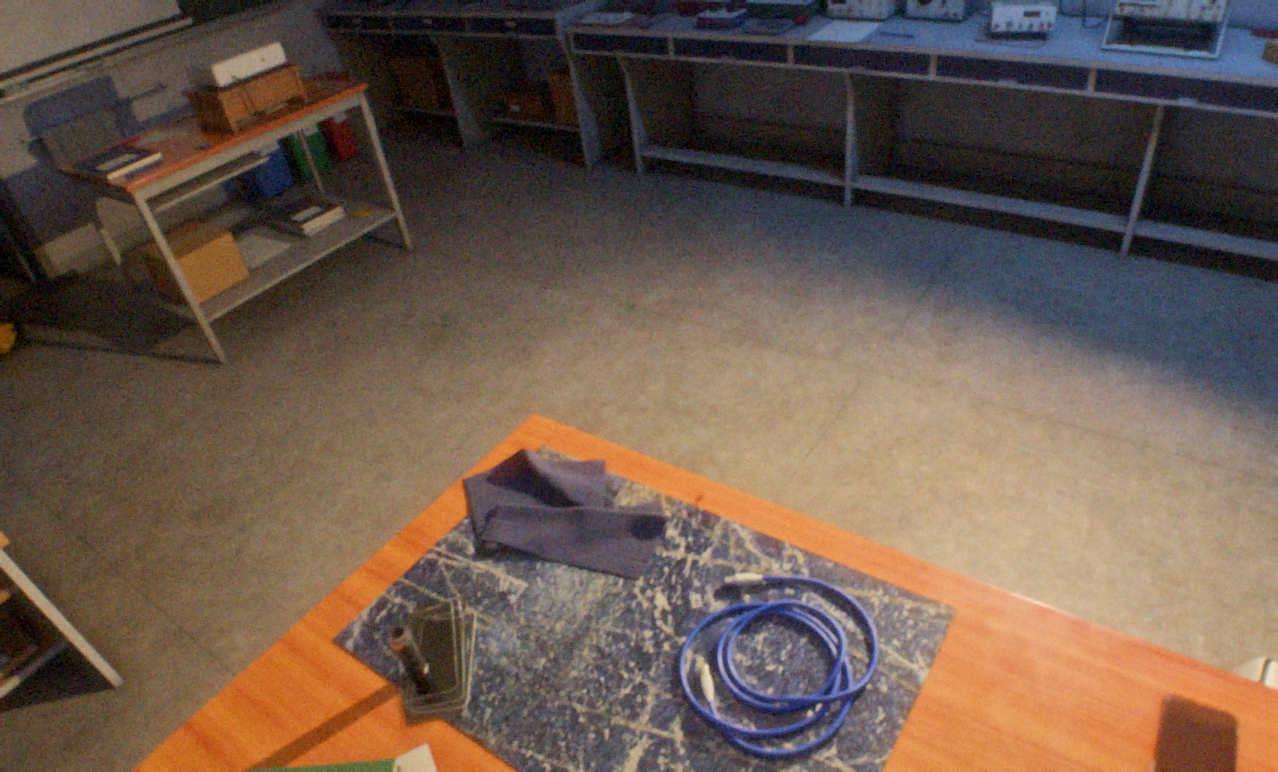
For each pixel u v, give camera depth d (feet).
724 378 8.442
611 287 10.235
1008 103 10.880
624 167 13.426
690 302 9.731
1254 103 7.663
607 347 9.151
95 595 6.888
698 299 9.766
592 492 3.667
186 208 13.882
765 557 3.308
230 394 9.262
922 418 7.594
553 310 9.941
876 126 11.294
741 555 3.331
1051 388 7.726
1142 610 5.645
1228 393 7.366
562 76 13.776
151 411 9.169
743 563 3.296
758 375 8.418
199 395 9.323
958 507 6.655
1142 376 7.710
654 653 2.998
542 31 12.187
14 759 5.596
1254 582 5.695
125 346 10.517
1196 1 7.844
